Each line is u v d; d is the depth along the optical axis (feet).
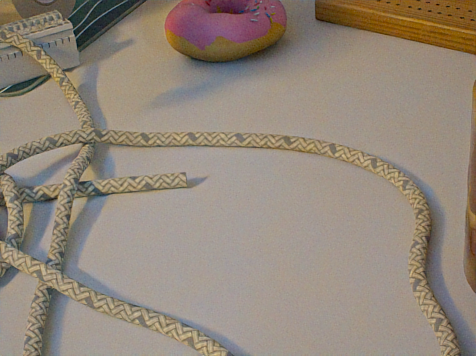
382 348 1.298
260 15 2.096
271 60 2.113
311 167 1.715
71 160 1.795
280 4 2.160
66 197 1.599
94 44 2.260
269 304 1.396
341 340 1.318
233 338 1.338
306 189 1.654
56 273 1.412
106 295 1.393
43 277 1.415
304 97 1.950
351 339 1.318
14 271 1.505
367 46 2.146
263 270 1.467
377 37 2.186
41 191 1.663
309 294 1.410
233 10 2.198
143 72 2.105
